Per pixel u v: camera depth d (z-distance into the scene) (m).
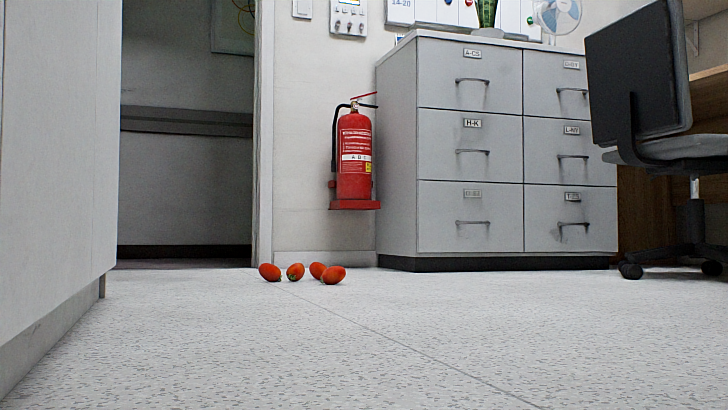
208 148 3.627
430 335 0.854
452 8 2.827
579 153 2.475
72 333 0.868
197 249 3.571
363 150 2.482
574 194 2.455
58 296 0.589
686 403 0.520
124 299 1.314
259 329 0.902
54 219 0.556
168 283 1.737
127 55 3.503
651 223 3.079
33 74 0.455
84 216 0.774
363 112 2.670
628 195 3.040
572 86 2.479
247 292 1.473
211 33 3.645
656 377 0.613
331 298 1.340
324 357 0.698
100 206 0.977
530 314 1.087
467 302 1.273
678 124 1.848
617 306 1.222
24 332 0.601
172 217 3.540
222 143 3.656
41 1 0.481
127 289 1.550
